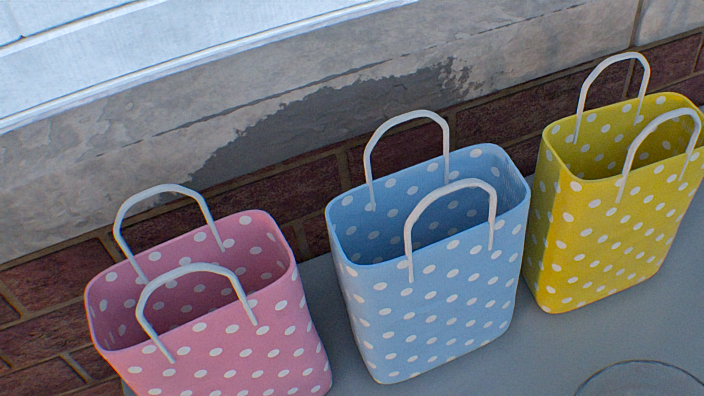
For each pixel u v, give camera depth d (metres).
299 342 0.437
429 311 0.458
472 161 0.472
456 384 0.526
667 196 0.490
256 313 0.384
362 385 0.524
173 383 0.384
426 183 0.467
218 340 0.381
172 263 0.411
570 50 0.541
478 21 0.489
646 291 0.591
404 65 0.465
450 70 0.491
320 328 0.563
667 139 0.544
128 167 0.406
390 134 0.578
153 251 0.394
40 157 0.385
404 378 0.521
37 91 0.411
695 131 0.442
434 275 0.425
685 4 0.573
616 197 0.460
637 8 0.554
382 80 0.466
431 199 0.364
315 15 0.491
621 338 0.556
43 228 0.400
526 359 0.543
